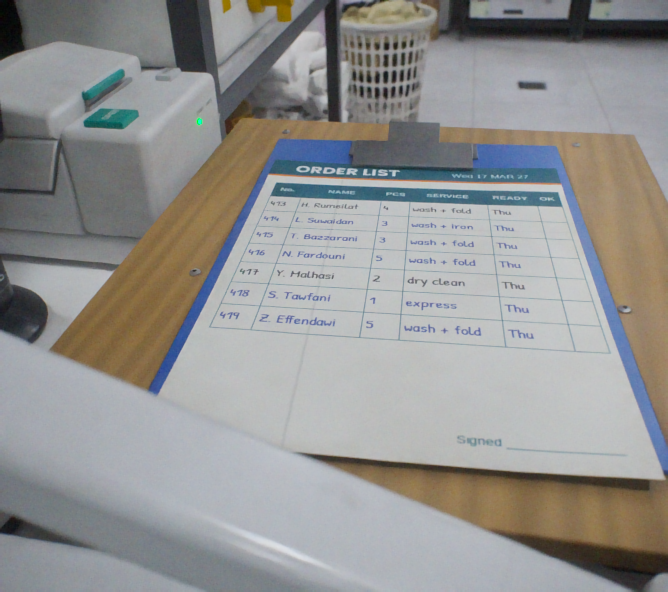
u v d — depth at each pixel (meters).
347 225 0.424
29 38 0.737
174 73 0.546
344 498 0.153
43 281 0.509
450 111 3.215
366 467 0.266
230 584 0.141
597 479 0.258
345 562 0.140
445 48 4.143
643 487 0.254
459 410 0.286
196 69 0.661
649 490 0.253
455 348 0.320
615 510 0.246
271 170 0.494
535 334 0.327
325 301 0.356
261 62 0.846
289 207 0.447
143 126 0.459
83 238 0.507
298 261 0.390
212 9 0.695
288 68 1.565
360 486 0.157
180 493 0.139
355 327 0.336
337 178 0.482
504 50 4.066
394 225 0.422
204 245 0.415
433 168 0.489
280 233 0.418
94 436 0.142
